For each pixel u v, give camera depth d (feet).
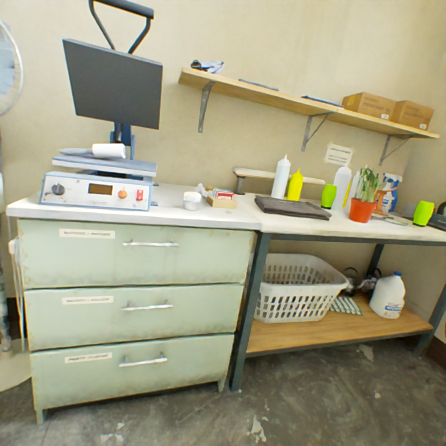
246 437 3.203
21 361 3.589
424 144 5.581
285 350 3.854
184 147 4.314
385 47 4.851
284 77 4.451
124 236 2.527
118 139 3.286
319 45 4.458
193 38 3.848
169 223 2.547
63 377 2.821
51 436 2.885
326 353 4.863
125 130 3.587
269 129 4.670
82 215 2.277
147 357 3.080
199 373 3.423
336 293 4.284
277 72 4.387
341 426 3.535
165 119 4.087
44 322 2.559
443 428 3.752
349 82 4.856
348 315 4.835
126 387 3.128
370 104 4.386
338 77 4.756
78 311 2.630
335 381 4.261
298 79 4.537
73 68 2.744
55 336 2.641
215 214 2.892
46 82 3.487
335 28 4.449
